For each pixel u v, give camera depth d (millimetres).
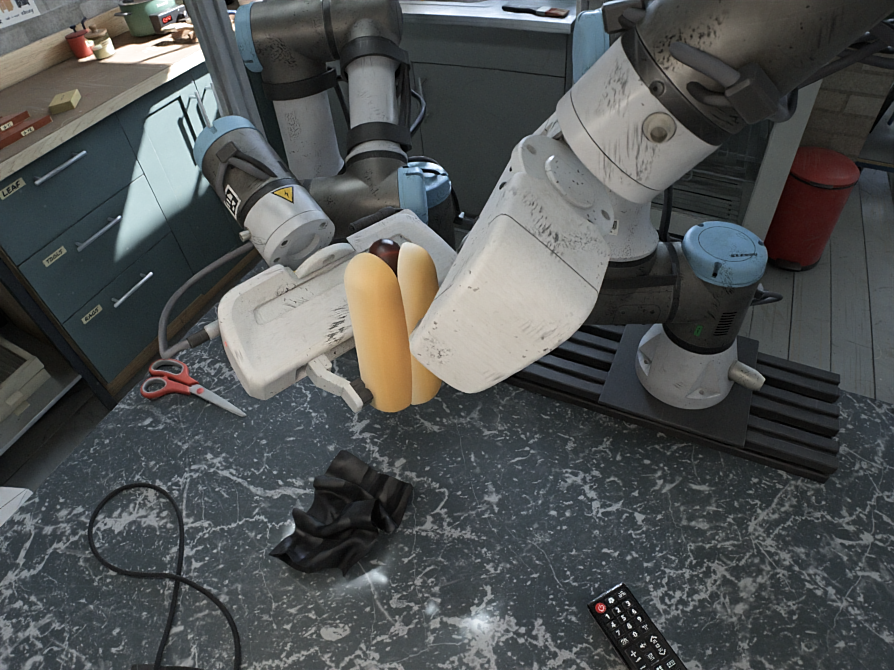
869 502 583
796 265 1921
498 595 567
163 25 1800
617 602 529
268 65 567
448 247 462
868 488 595
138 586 601
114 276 1660
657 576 561
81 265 1544
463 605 563
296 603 578
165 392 803
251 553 623
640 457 664
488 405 743
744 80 170
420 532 627
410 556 607
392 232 454
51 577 614
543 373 720
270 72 572
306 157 637
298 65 566
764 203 1529
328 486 644
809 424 627
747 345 708
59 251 1468
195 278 461
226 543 634
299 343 388
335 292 415
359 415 751
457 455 694
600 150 219
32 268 1409
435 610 562
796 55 171
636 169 219
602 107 213
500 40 1592
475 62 1681
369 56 537
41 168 1356
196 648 549
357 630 554
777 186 1475
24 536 655
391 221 459
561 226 227
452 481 669
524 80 1649
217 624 566
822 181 1692
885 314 1769
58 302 1507
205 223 1953
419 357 238
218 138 442
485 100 1762
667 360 635
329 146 644
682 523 598
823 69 324
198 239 1945
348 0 534
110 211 1583
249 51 552
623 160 218
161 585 601
